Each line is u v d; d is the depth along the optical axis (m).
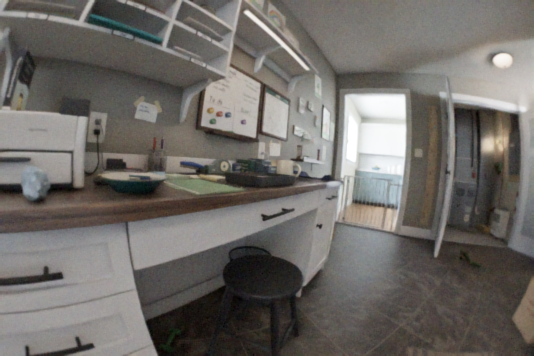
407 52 1.707
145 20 0.425
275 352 0.498
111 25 0.307
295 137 1.810
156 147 0.769
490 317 0.434
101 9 0.302
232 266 0.669
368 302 0.994
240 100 1.147
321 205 1.118
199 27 0.557
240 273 0.629
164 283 0.819
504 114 1.615
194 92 0.785
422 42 1.404
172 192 0.384
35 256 0.136
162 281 0.809
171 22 0.463
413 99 2.169
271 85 1.408
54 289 0.150
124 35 0.358
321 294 1.127
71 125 0.240
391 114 4.259
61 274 0.154
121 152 0.639
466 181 2.533
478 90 1.491
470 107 2.321
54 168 0.220
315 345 0.687
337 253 1.795
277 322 0.521
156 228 0.325
